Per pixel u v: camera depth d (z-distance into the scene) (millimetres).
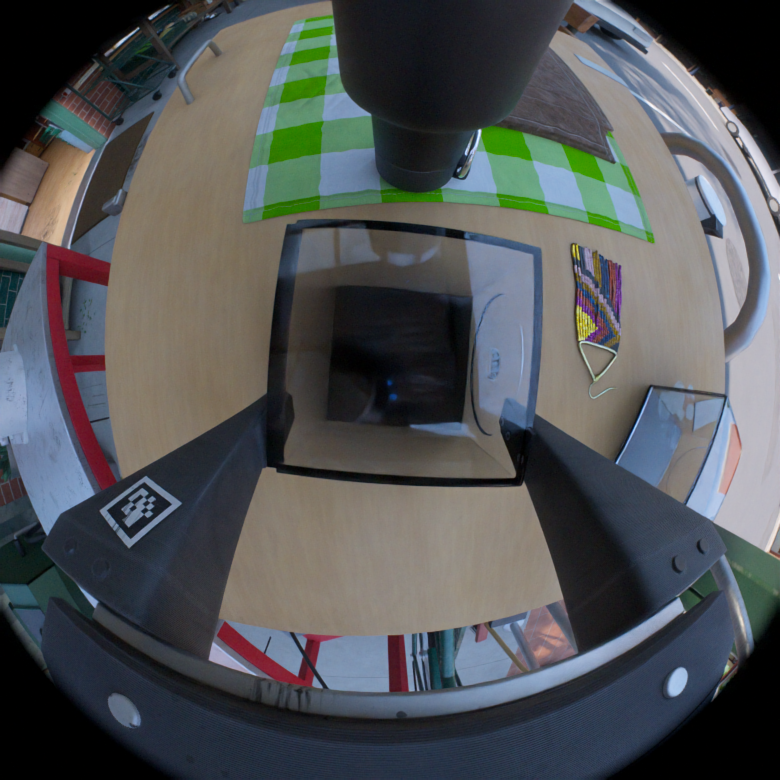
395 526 166
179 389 155
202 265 149
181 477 53
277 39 122
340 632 174
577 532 54
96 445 249
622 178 147
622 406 164
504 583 173
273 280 152
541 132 139
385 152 114
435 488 164
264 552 166
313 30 121
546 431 81
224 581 52
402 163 117
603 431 165
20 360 181
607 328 157
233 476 65
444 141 95
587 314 156
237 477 67
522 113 133
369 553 167
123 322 150
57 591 314
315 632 174
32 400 194
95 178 738
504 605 176
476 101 59
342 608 172
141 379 154
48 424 199
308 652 705
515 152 145
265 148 141
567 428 164
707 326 161
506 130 143
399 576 170
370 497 164
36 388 193
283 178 145
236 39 115
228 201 145
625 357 161
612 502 50
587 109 124
